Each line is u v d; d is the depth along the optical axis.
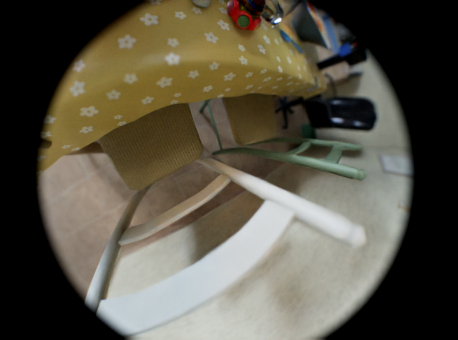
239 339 0.161
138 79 0.090
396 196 0.267
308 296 0.217
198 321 0.233
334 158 0.253
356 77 0.650
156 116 0.326
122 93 0.094
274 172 1.235
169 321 0.052
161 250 0.639
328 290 0.199
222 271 0.092
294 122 1.467
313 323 0.136
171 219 0.193
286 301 0.235
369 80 0.537
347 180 0.616
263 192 0.157
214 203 1.033
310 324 0.137
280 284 0.300
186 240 0.693
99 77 0.058
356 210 0.392
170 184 0.799
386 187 0.353
